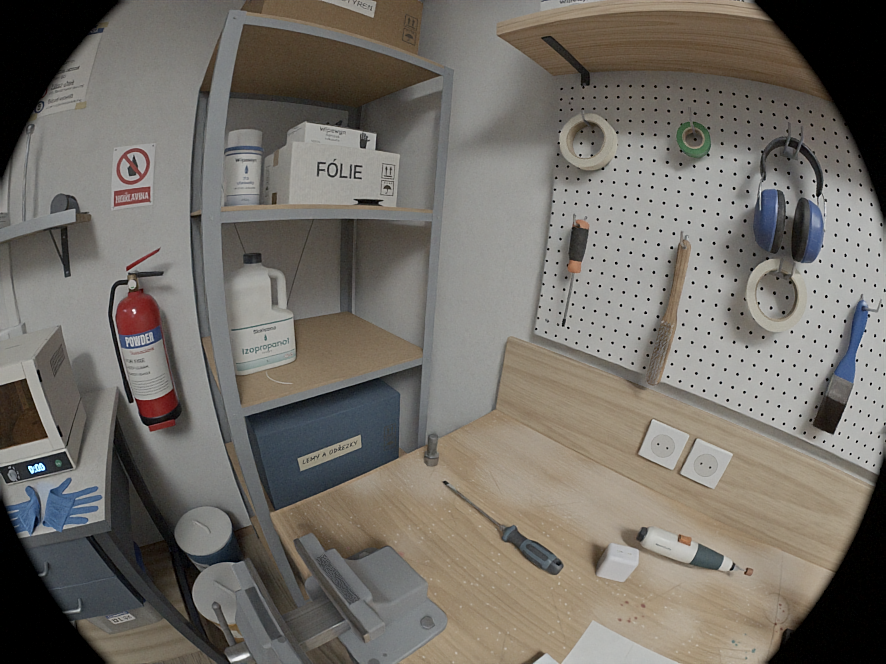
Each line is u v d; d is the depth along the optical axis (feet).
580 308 2.143
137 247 2.408
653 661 0.801
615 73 1.584
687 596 1.083
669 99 1.352
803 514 1.035
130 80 1.673
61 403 1.420
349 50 1.942
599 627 1.042
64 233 1.759
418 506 1.795
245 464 2.217
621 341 1.965
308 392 2.466
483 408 3.083
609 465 2.140
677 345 1.693
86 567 1.059
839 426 0.899
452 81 2.395
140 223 2.358
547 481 2.033
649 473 1.911
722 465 1.496
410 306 3.592
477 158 2.583
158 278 2.661
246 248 3.253
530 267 2.456
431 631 1.048
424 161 3.031
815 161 0.743
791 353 1.155
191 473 3.390
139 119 1.944
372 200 2.439
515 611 1.178
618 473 2.084
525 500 1.872
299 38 1.655
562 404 2.372
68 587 0.902
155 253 2.566
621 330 1.954
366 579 1.068
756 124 1.017
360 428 3.134
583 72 1.701
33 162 1.223
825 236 0.885
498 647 1.007
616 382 2.032
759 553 1.170
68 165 1.565
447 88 2.391
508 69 2.138
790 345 1.156
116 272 2.311
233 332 2.329
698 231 1.473
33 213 1.419
